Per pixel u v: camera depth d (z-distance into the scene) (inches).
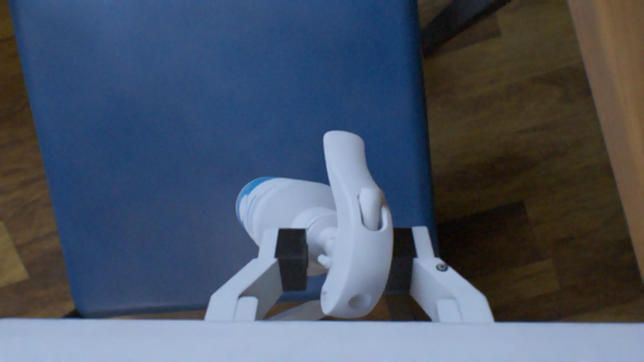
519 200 38.38
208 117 20.34
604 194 37.97
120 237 21.45
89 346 4.38
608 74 8.64
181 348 4.31
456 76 37.00
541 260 39.12
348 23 19.41
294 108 20.09
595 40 8.67
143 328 4.55
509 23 36.16
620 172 9.37
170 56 19.98
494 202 38.51
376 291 5.33
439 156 38.10
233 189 20.82
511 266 39.33
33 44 20.18
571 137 37.35
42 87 20.47
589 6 8.49
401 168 20.30
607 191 37.92
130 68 20.15
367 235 5.24
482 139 37.71
